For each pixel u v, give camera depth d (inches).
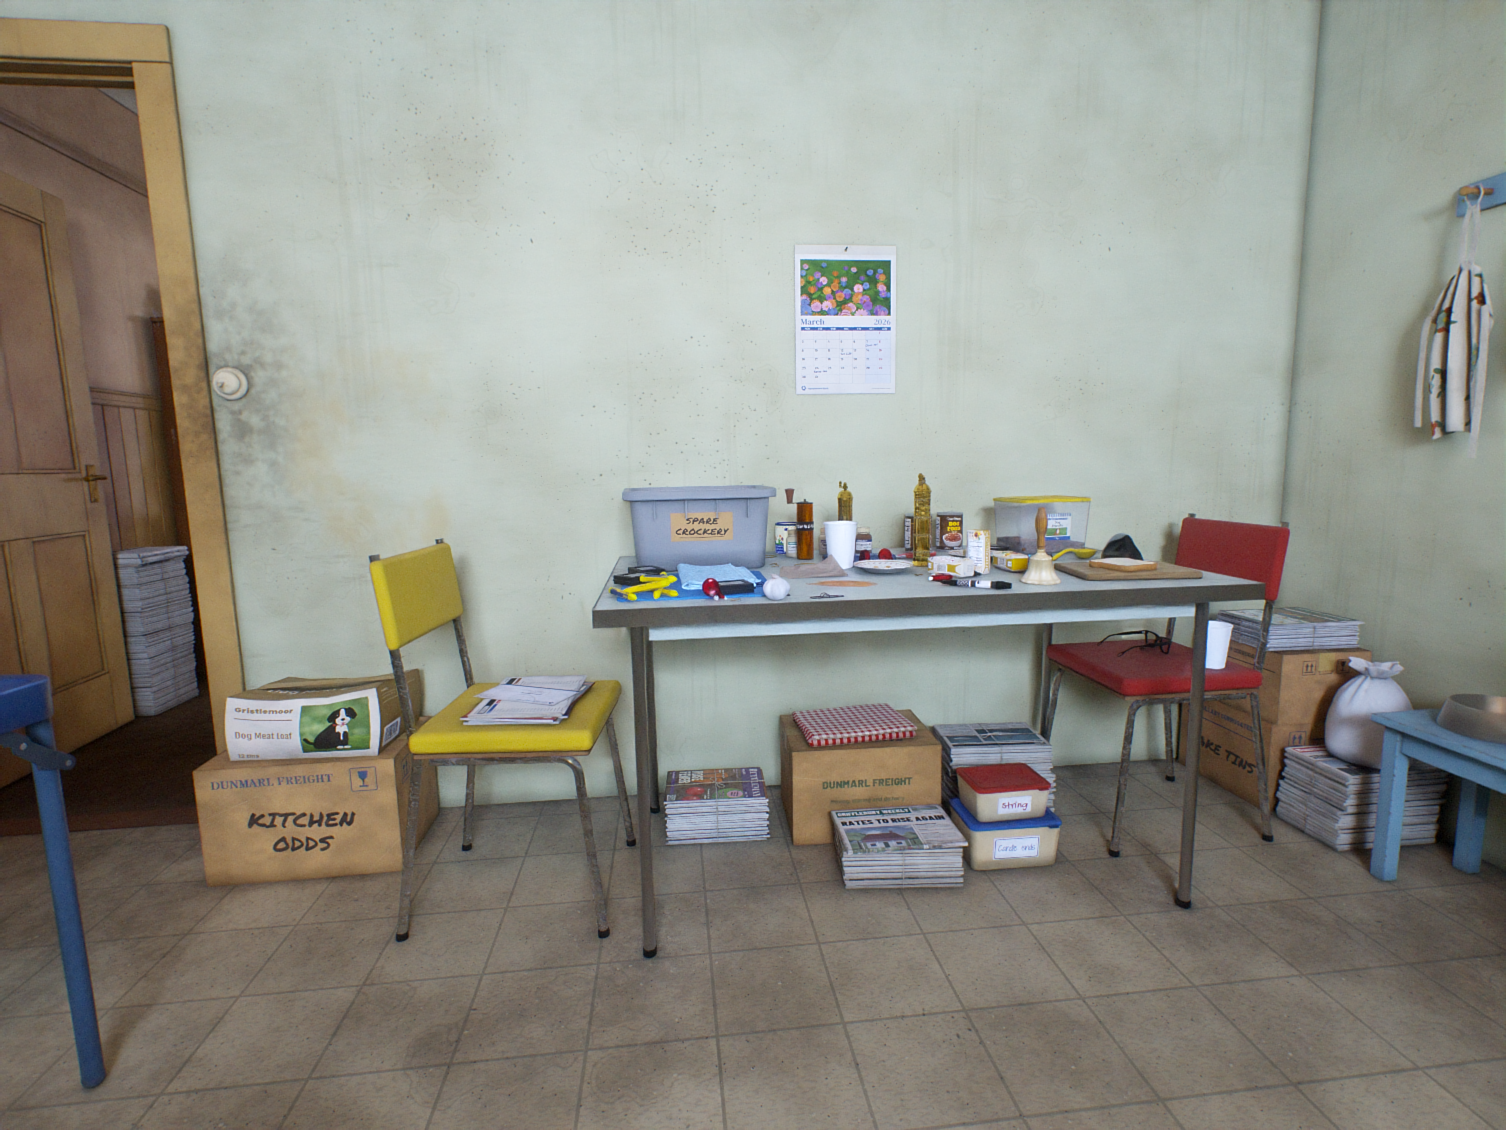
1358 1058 49.70
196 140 76.53
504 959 61.26
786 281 85.19
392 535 83.97
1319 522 90.55
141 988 58.62
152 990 58.37
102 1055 49.53
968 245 87.02
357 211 79.14
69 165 121.88
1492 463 71.33
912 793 78.92
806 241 84.85
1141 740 98.34
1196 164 88.83
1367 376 83.72
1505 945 60.69
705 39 80.79
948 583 61.76
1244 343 92.55
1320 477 90.20
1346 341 86.15
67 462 109.81
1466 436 73.57
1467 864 70.86
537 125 80.02
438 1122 46.14
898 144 84.58
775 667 91.22
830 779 77.96
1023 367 89.73
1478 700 67.10
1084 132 86.80
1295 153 90.04
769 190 83.65
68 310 110.62
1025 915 65.84
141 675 123.14
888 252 85.92
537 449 84.53
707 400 85.97
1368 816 75.32
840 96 83.17
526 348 82.94
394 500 83.49
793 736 81.56
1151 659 80.20
